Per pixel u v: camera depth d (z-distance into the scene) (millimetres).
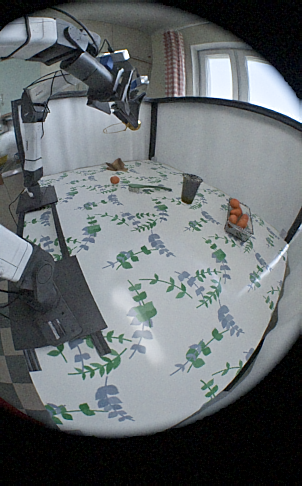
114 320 236
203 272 310
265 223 451
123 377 136
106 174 884
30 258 156
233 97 513
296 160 205
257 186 482
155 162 1157
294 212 283
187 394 78
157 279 310
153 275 320
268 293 196
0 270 117
